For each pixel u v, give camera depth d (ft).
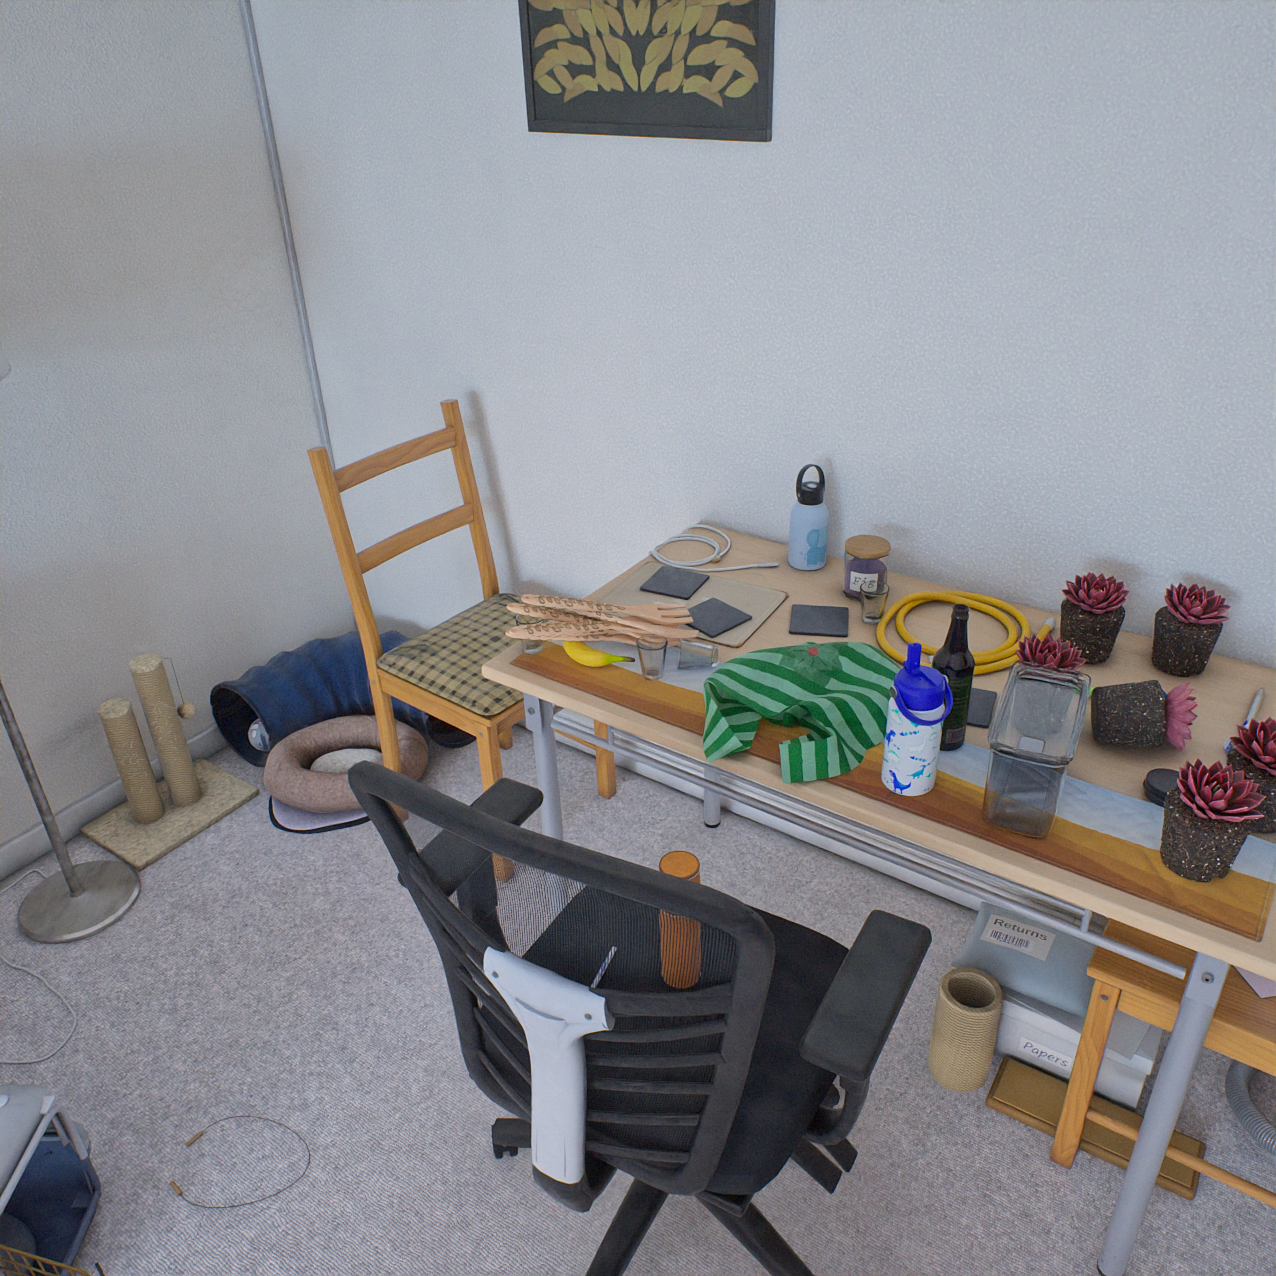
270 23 7.860
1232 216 4.990
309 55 7.778
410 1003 7.022
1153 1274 5.415
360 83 7.619
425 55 7.196
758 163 6.192
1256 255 5.002
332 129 7.960
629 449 7.655
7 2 6.664
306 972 7.273
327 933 7.576
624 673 5.808
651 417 7.421
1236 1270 5.421
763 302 6.555
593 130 6.639
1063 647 5.197
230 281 8.416
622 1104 4.616
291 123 8.173
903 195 5.803
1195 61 4.818
